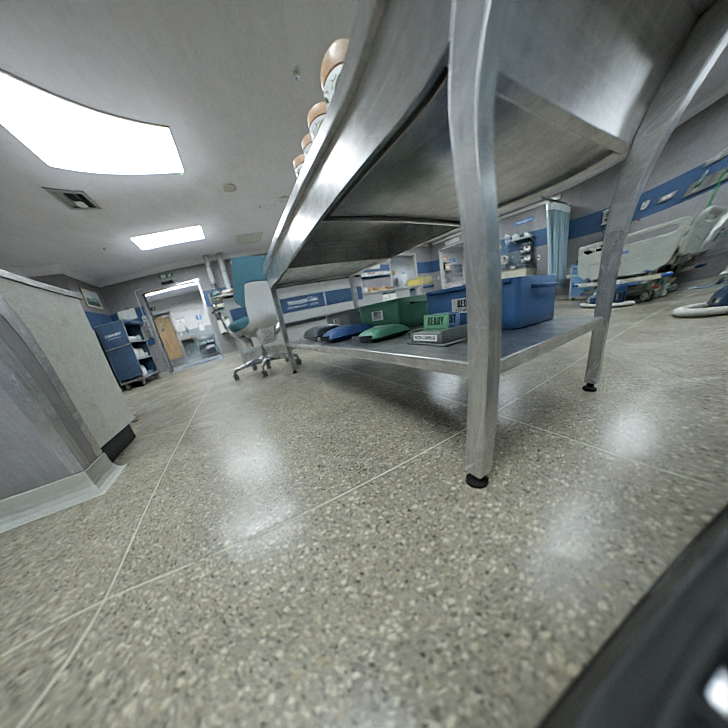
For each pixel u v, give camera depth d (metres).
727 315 1.228
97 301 4.076
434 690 0.199
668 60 0.413
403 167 0.457
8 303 0.634
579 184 3.736
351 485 0.547
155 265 4.504
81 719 0.227
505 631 0.231
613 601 0.226
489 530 0.363
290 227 0.895
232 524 0.493
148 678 0.242
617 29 0.327
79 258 3.117
